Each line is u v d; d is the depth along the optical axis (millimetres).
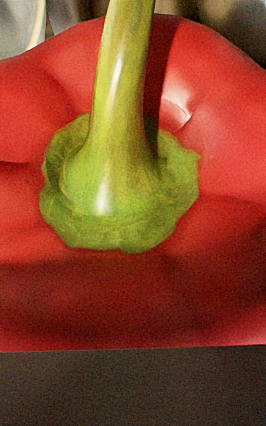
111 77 155
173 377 105
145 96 174
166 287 151
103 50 155
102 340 146
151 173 164
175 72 173
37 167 167
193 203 163
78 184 163
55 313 148
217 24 374
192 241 157
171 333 147
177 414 97
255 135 164
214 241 155
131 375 105
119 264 154
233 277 150
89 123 161
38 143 171
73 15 325
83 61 177
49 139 171
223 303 149
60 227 160
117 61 154
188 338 148
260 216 157
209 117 170
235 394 100
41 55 180
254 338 150
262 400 99
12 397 101
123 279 151
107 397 101
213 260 152
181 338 148
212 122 169
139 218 162
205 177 166
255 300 149
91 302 148
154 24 177
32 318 149
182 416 97
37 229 160
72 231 160
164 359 109
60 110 175
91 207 162
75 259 156
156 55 174
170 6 400
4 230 157
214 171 166
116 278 151
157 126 172
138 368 107
